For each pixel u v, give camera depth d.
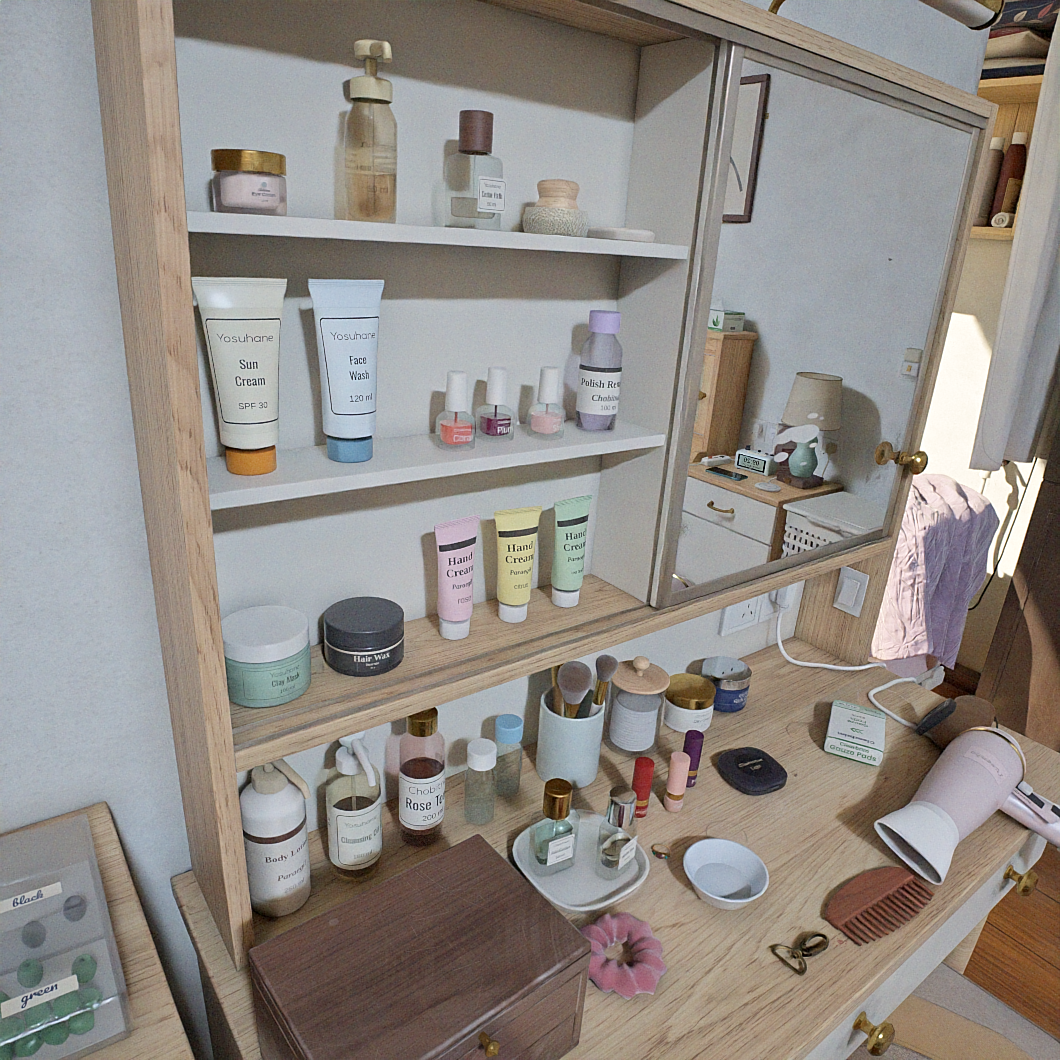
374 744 0.797
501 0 0.603
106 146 0.491
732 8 0.612
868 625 1.148
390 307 0.651
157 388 0.478
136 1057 0.447
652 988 0.622
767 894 0.742
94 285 0.528
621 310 0.797
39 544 0.560
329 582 0.702
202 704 0.533
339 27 0.553
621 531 0.856
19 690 0.584
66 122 0.487
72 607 0.588
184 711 0.597
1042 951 1.586
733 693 1.025
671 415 0.770
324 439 0.654
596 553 0.897
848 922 0.707
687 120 0.689
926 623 1.926
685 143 0.695
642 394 0.794
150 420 0.512
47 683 0.595
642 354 0.784
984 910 0.903
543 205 0.649
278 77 0.540
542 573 0.864
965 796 0.799
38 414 0.533
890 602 1.947
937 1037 0.915
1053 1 1.860
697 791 0.882
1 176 0.476
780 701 1.072
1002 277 2.290
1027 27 1.984
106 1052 0.448
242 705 0.614
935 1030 0.924
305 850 0.680
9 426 0.524
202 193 0.536
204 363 0.575
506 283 0.712
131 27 0.396
